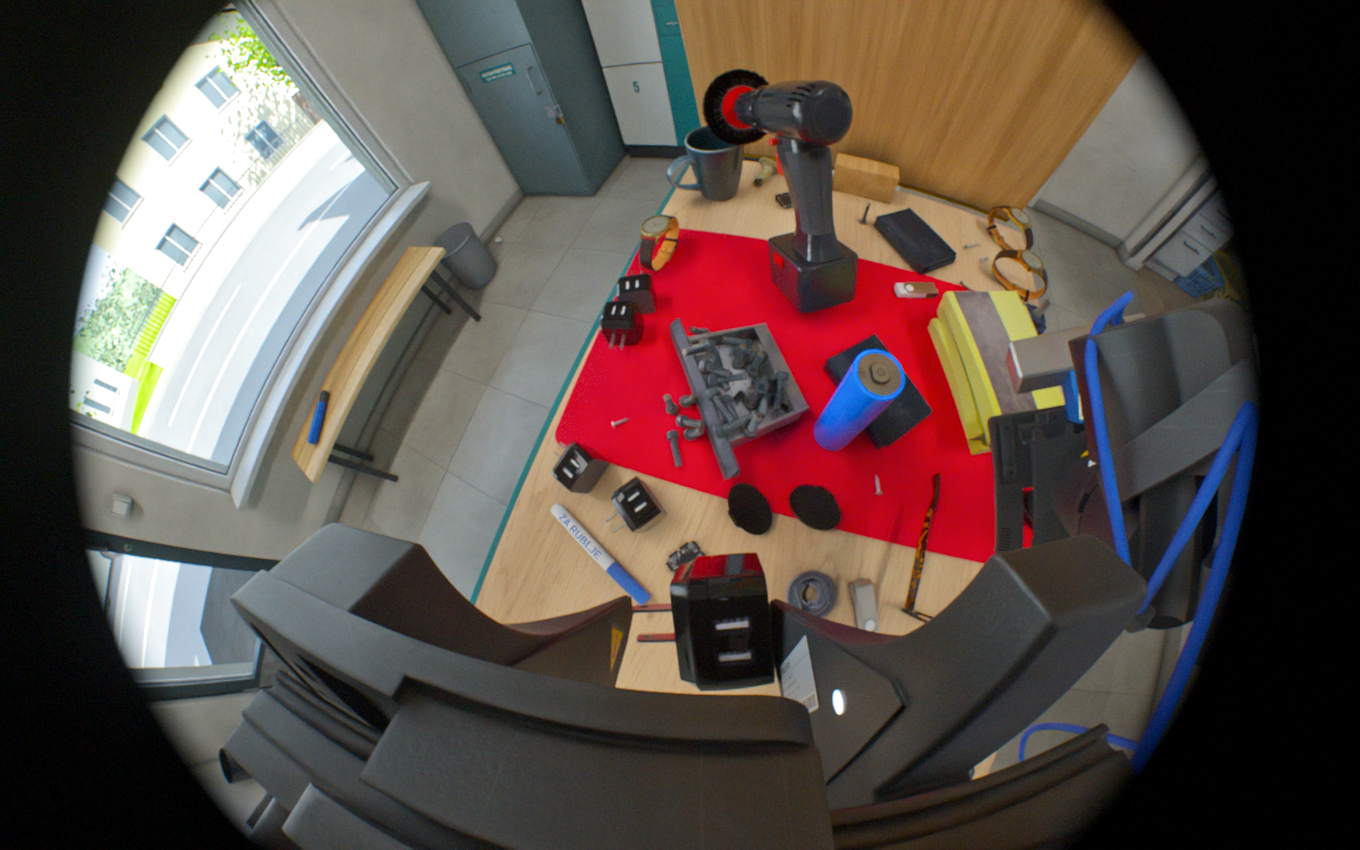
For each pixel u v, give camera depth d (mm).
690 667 104
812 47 316
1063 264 1285
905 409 319
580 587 334
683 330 370
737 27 323
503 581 348
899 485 311
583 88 1538
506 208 2085
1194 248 772
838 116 220
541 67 1243
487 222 1997
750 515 318
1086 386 85
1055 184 1249
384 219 1362
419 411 1638
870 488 316
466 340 1749
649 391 397
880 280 399
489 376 1622
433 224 1645
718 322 415
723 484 345
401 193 1428
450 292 1542
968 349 281
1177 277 1020
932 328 352
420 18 985
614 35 1318
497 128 1656
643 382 403
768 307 411
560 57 1299
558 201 2072
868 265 410
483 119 1608
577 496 371
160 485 616
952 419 321
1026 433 157
